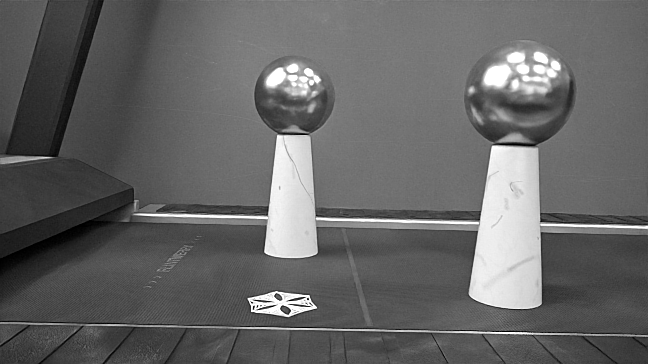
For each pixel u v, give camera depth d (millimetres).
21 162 927
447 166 1247
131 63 1204
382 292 635
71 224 808
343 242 896
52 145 1110
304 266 739
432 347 443
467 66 1223
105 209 939
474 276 621
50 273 670
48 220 737
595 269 771
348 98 1225
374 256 807
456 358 419
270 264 744
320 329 483
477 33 1216
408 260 789
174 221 1047
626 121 1246
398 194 1252
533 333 489
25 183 814
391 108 1230
